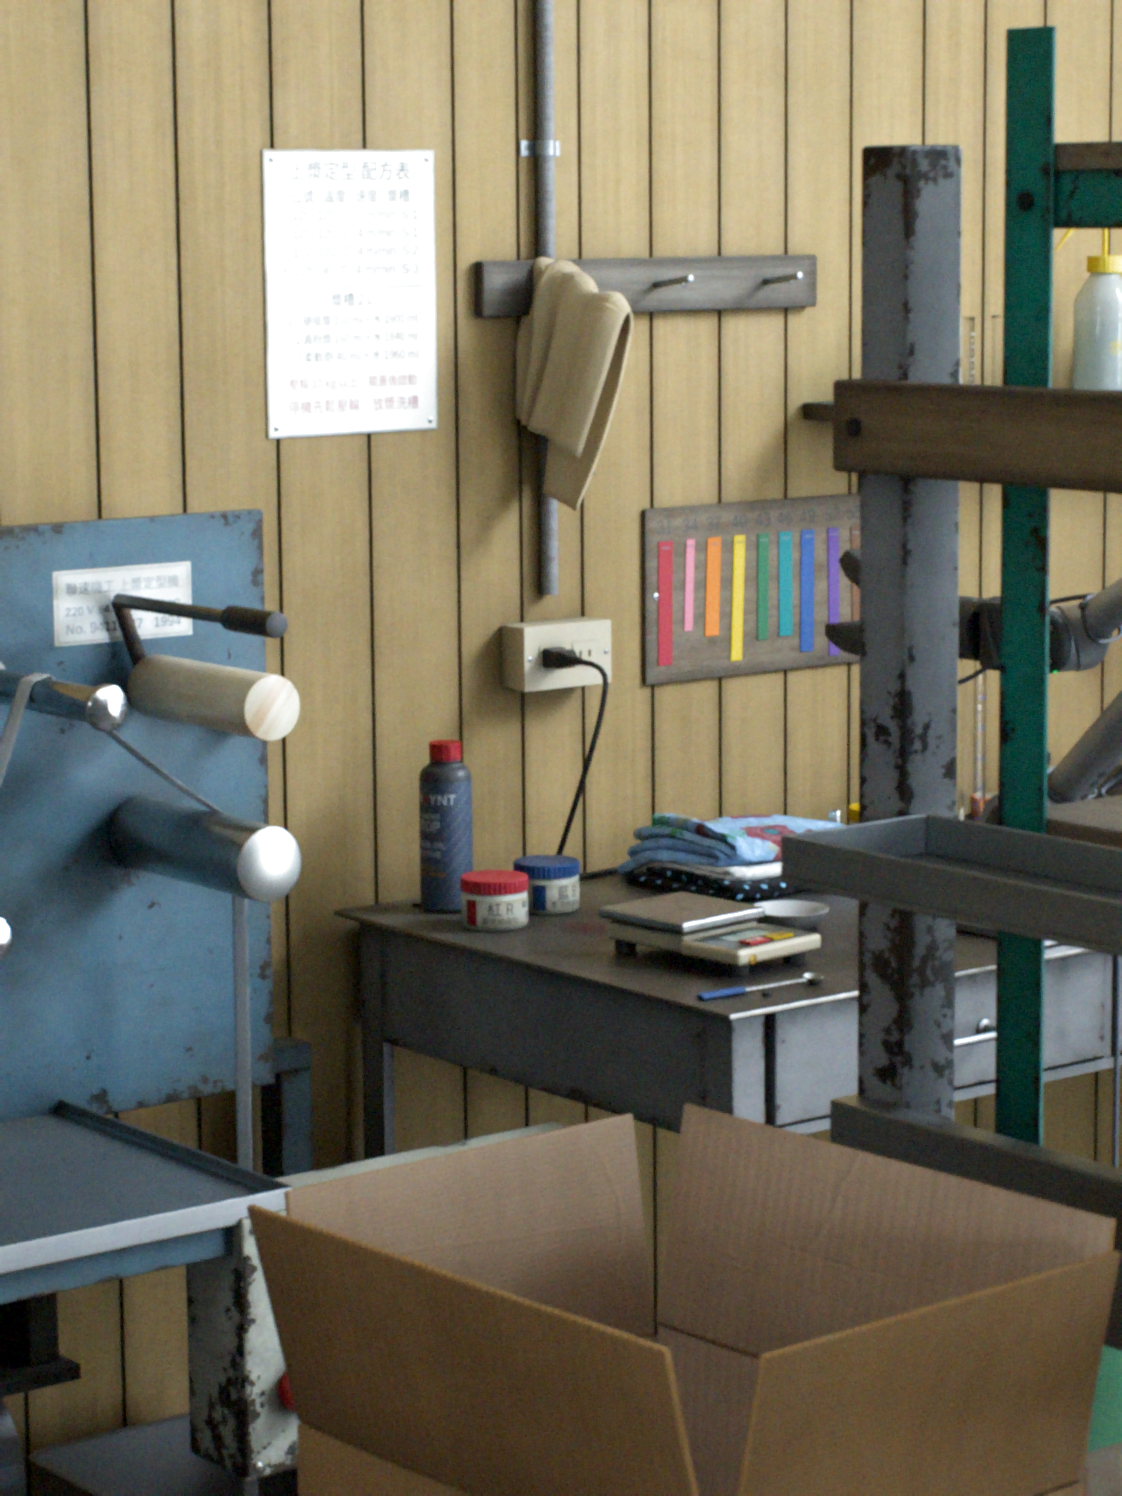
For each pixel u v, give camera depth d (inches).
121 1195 123.06
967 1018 138.60
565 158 154.19
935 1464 63.34
